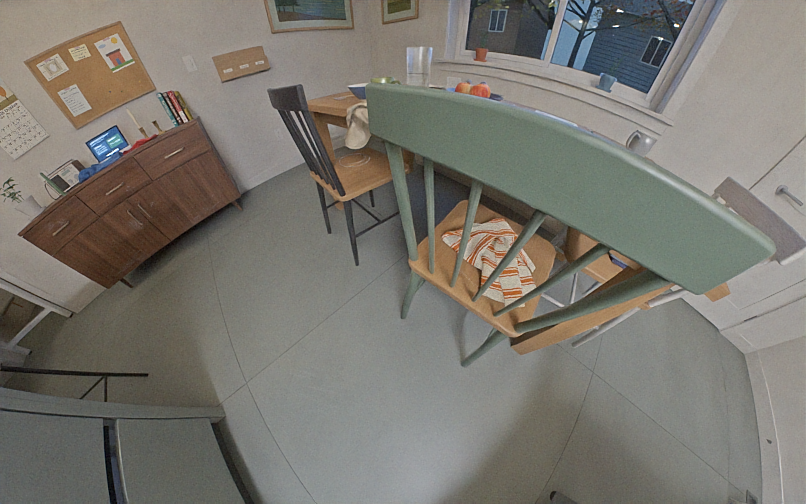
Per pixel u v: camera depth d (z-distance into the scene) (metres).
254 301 0.914
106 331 0.665
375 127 0.225
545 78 0.880
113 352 0.597
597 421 0.513
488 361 0.740
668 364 0.576
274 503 0.381
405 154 1.567
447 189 1.536
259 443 0.512
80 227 0.490
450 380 0.701
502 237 0.556
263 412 0.590
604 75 0.650
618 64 0.581
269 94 0.477
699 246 0.064
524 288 0.461
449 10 0.937
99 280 0.659
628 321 0.774
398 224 1.271
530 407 0.602
